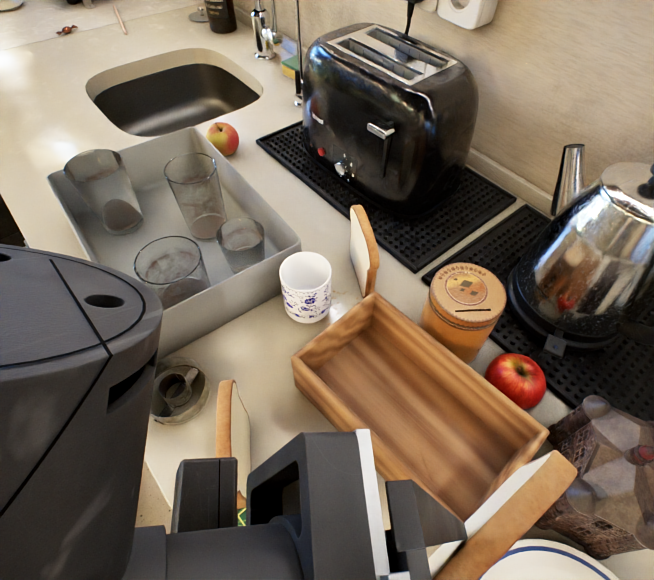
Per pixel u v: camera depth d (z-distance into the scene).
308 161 0.785
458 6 0.640
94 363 0.058
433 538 0.136
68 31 1.086
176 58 1.074
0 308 0.065
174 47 1.067
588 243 0.454
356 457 0.129
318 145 0.728
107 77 0.996
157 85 1.090
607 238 0.439
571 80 0.603
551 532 0.434
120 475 0.072
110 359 0.061
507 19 0.628
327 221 0.702
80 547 0.067
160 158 0.711
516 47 0.639
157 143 0.690
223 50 1.068
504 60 0.664
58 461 0.058
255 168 0.781
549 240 0.506
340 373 0.525
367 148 0.638
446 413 0.499
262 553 0.114
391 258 0.657
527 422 0.431
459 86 0.576
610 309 0.483
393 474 0.421
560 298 0.503
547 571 0.400
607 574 0.398
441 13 0.657
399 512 0.125
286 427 0.489
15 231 1.471
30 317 0.065
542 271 0.515
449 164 0.641
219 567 0.107
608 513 0.359
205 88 1.158
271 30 0.976
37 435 0.055
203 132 0.845
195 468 0.188
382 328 0.551
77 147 0.799
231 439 0.378
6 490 0.054
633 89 0.550
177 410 0.497
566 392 0.526
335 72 0.612
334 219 0.706
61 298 0.074
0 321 0.062
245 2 1.133
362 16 0.842
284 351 0.550
